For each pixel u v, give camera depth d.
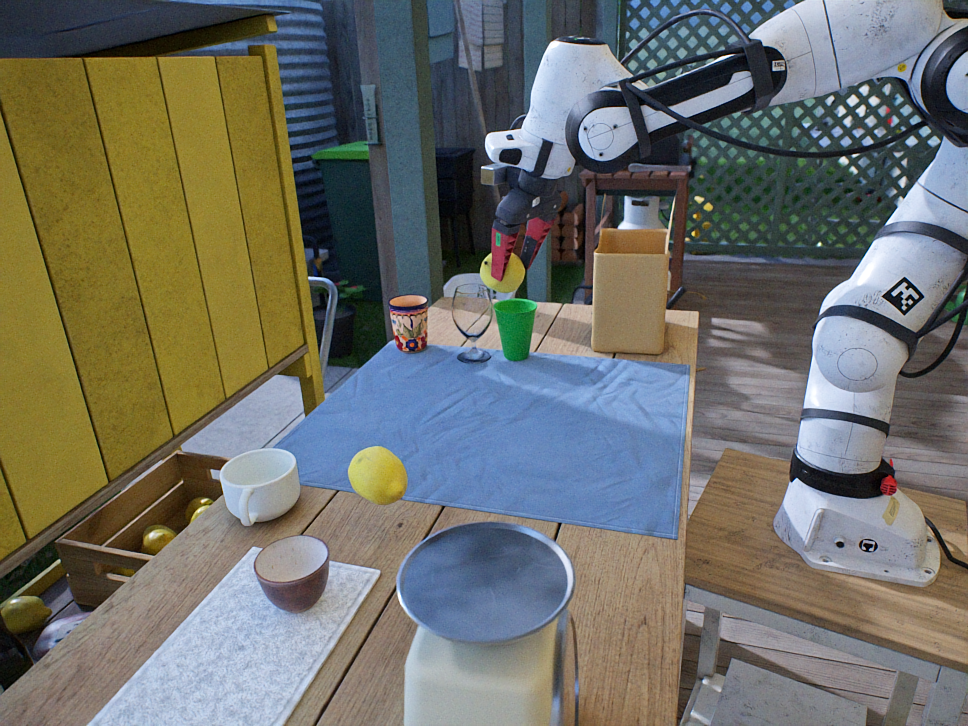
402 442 1.082
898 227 0.851
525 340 1.338
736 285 4.482
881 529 0.979
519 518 0.894
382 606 0.759
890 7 0.758
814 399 0.996
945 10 0.777
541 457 1.027
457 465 1.015
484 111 5.085
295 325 1.552
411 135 1.579
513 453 1.040
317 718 0.634
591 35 4.690
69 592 1.538
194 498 1.807
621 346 1.368
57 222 0.955
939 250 0.828
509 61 4.904
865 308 0.851
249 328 1.391
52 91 0.931
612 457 1.020
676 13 4.519
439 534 0.560
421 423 1.137
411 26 1.488
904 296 0.848
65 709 0.649
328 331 1.727
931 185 0.827
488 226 5.415
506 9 4.779
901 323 0.845
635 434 1.079
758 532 1.090
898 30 0.763
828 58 0.794
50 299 0.954
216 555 0.848
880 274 0.865
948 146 0.813
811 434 0.997
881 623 0.910
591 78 0.926
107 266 1.042
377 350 3.637
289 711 0.634
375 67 2.944
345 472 1.009
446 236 5.548
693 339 1.430
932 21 0.758
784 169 4.677
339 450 1.067
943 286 0.846
